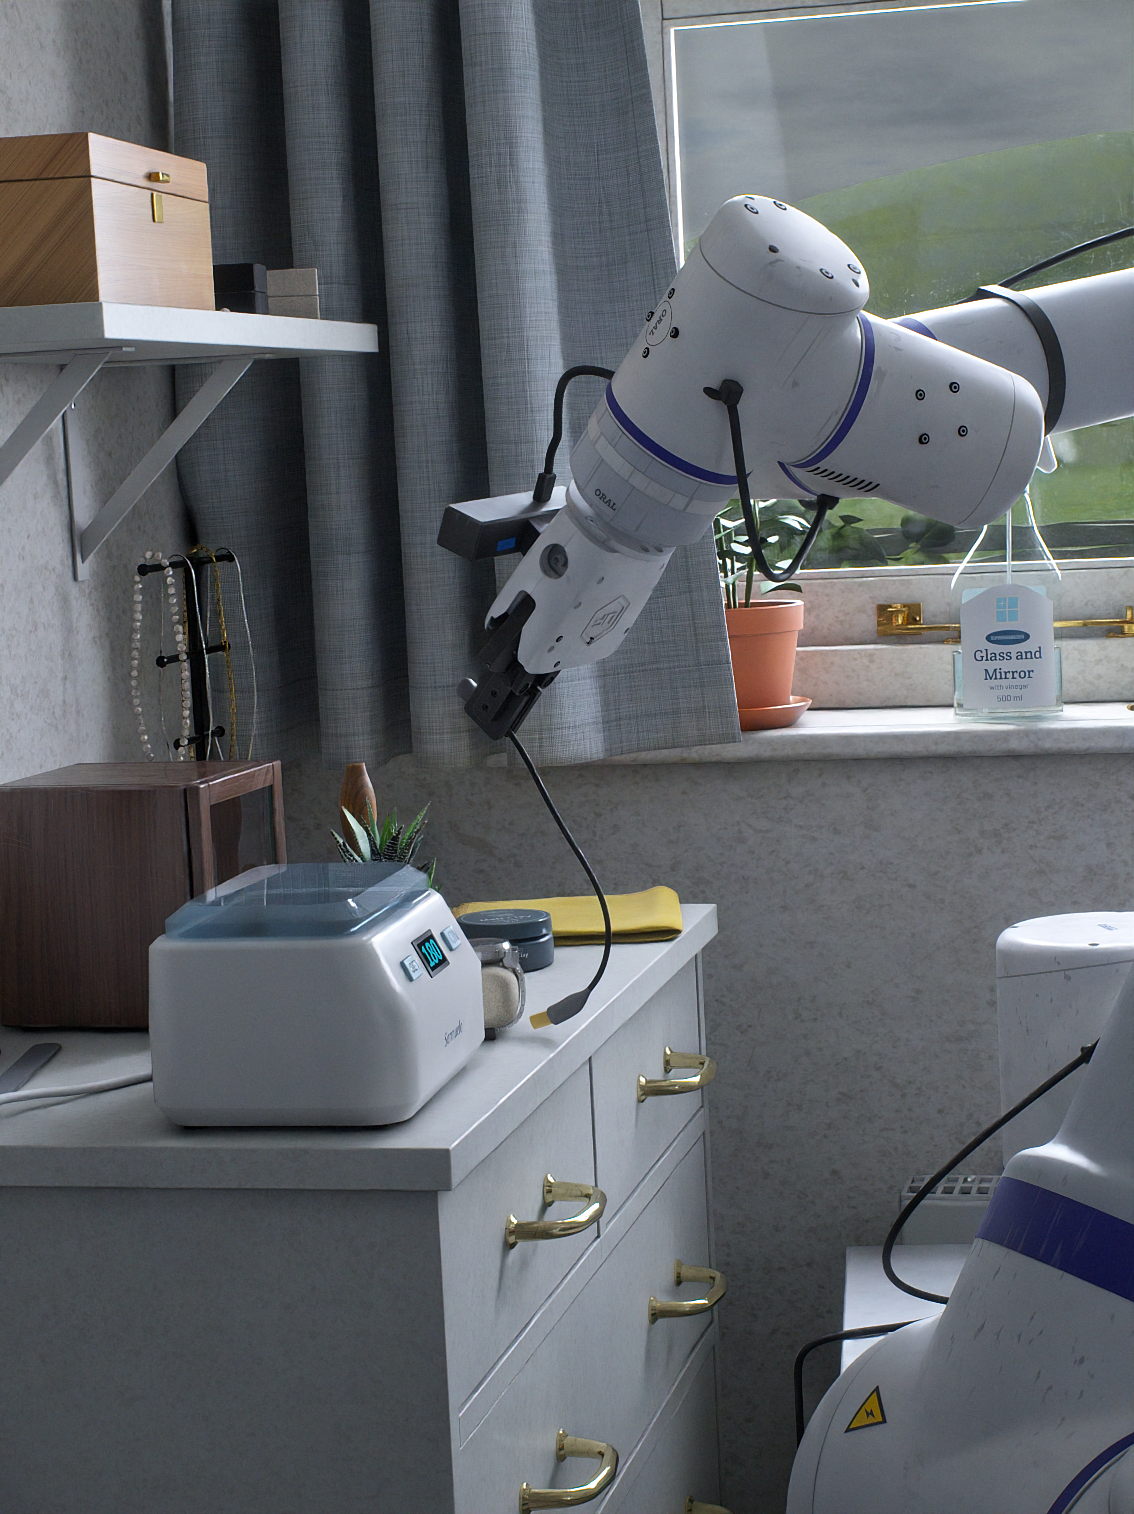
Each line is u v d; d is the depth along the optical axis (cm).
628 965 212.8
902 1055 251.4
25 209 178.9
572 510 178.4
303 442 248.9
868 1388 122.2
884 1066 251.9
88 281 178.7
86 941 196.8
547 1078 182.2
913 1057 251.2
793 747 245.9
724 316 168.3
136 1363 167.8
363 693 239.1
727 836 252.7
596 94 238.2
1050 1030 206.0
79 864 196.2
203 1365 166.8
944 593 262.8
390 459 246.3
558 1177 190.1
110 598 228.7
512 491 231.4
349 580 237.7
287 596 247.8
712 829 252.9
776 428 172.6
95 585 225.9
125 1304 167.5
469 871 258.3
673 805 253.5
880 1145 252.8
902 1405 119.8
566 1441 188.0
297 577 249.4
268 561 244.3
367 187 243.0
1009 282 201.2
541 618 179.2
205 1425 167.2
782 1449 257.9
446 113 237.9
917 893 249.5
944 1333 119.6
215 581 230.8
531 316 230.6
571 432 235.6
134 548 233.8
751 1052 254.4
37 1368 169.2
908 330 177.5
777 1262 256.1
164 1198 166.2
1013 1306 116.4
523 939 211.9
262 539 243.6
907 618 263.5
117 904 195.8
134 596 221.6
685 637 240.3
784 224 170.5
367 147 242.9
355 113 240.5
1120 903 245.7
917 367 174.8
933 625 261.4
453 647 236.2
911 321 194.5
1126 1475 103.8
